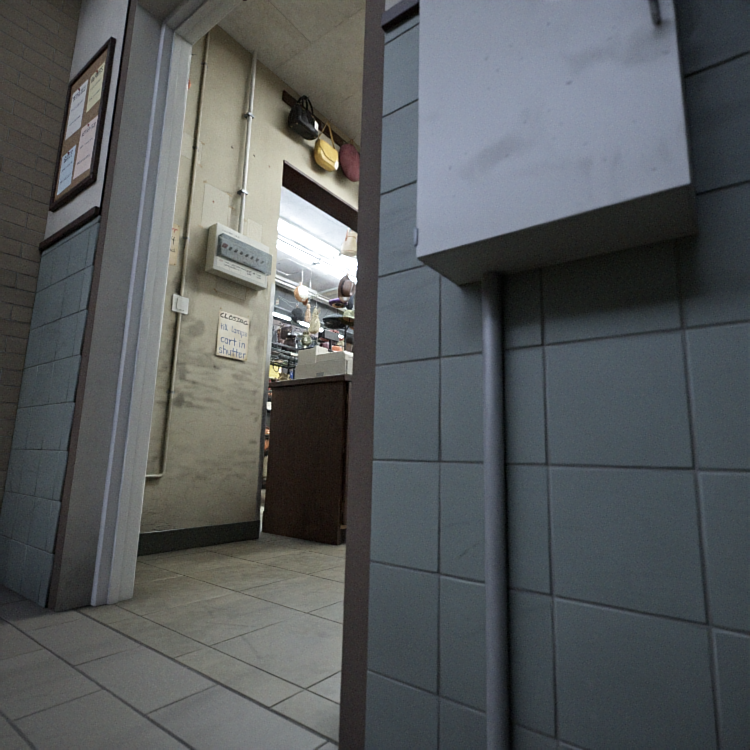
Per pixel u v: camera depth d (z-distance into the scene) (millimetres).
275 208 2950
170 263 2348
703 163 531
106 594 1437
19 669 997
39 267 1892
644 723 486
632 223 507
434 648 636
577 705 524
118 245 1583
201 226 2509
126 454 1507
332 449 2605
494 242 559
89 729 789
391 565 698
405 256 769
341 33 2739
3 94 1836
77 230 1692
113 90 1690
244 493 2591
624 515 525
